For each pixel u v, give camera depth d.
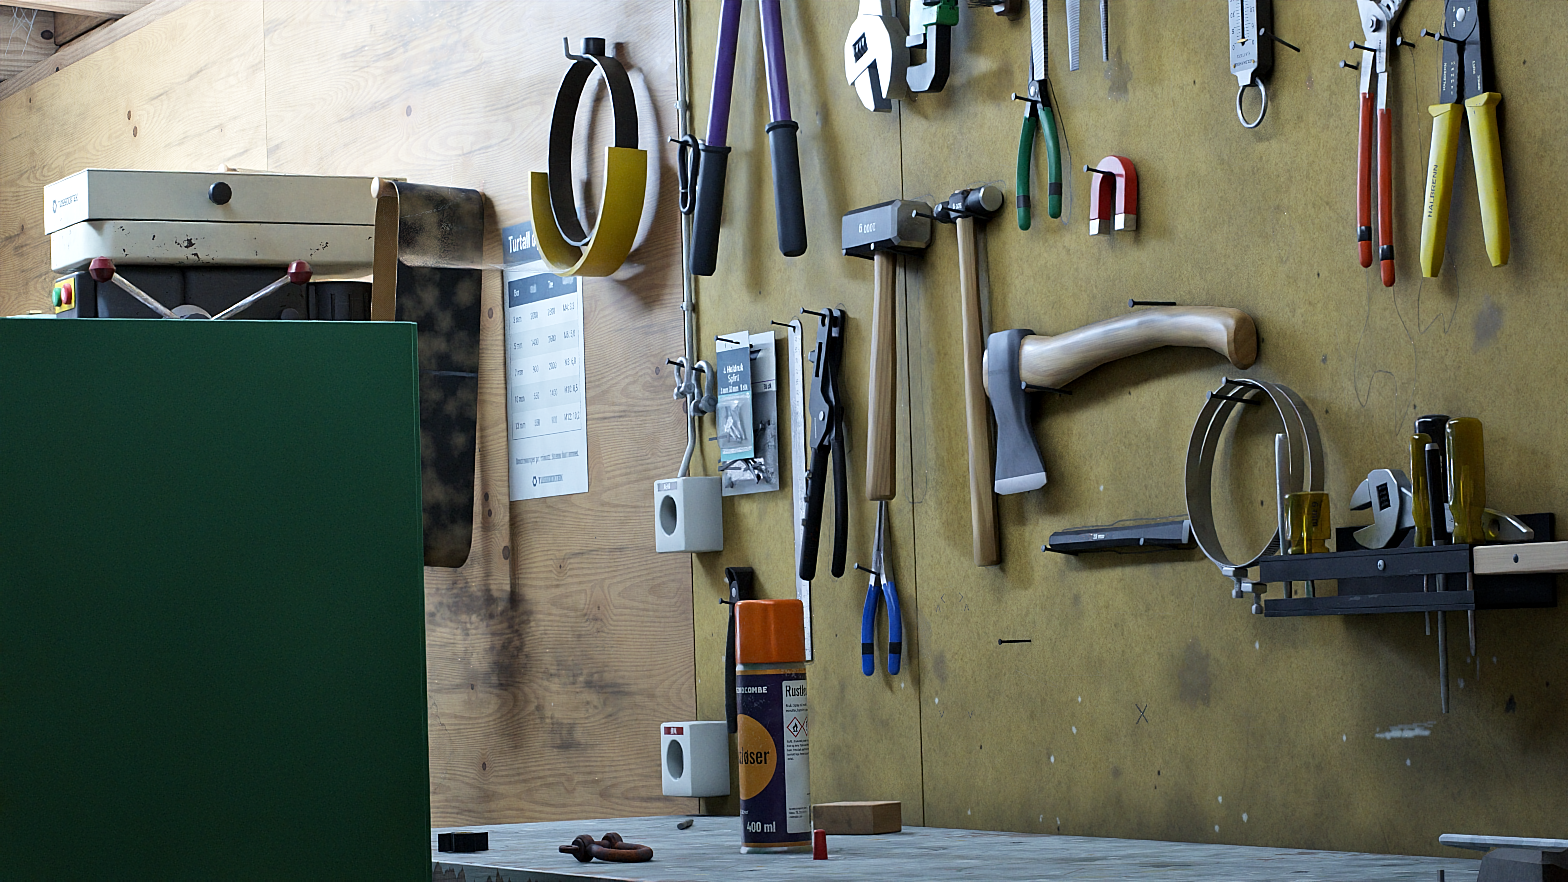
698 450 3.773
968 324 3.258
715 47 3.735
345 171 4.648
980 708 3.281
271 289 4.266
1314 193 2.836
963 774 3.308
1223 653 2.947
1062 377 3.118
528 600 4.153
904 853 2.962
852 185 3.483
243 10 4.980
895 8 3.409
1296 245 2.857
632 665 3.914
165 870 2.400
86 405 2.394
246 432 2.442
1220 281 2.948
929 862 2.834
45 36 6.133
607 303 3.965
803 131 3.569
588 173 4.006
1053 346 3.124
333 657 2.460
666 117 3.835
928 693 3.362
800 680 3.037
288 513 2.452
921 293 3.369
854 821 3.263
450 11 4.344
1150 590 3.039
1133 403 3.060
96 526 2.393
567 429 4.056
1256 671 2.907
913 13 3.312
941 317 3.338
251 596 2.437
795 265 3.585
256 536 2.441
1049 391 3.135
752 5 3.662
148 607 2.405
